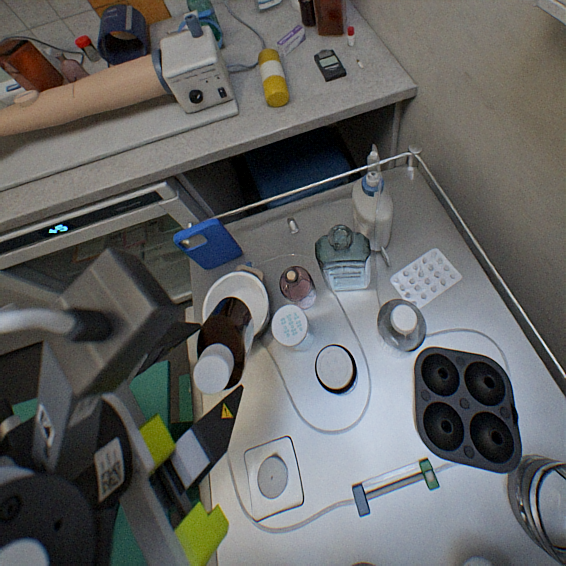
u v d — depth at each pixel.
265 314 0.518
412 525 0.407
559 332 0.566
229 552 0.417
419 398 0.448
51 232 0.800
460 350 0.501
